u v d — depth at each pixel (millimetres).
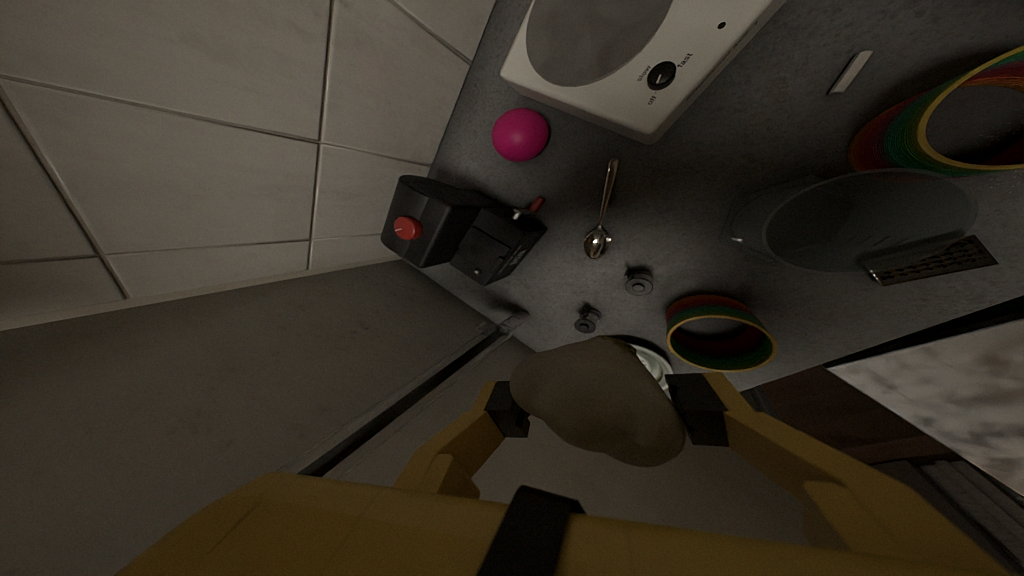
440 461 68
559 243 329
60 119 151
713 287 266
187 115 184
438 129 337
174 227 226
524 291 383
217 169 216
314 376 269
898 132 151
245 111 201
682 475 346
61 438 173
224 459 194
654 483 319
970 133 167
